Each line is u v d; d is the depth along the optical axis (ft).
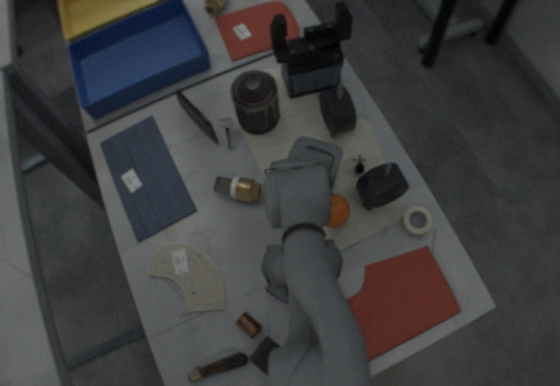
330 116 2.637
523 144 5.504
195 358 2.353
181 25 3.210
